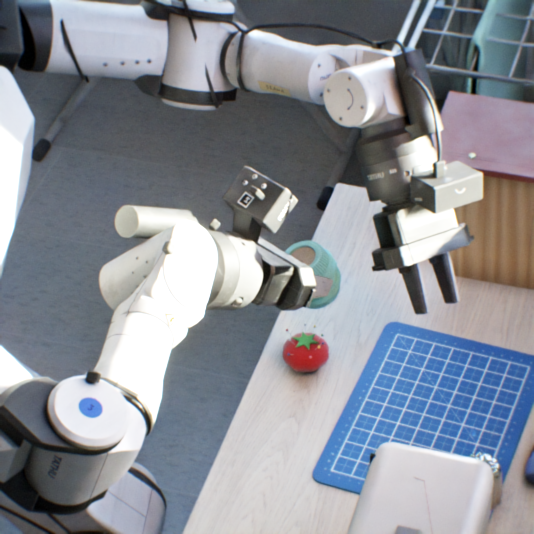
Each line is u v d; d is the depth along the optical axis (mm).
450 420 1985
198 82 1929
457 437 1963
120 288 1685
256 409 2014
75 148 3703
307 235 3440
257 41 1904
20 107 1769
